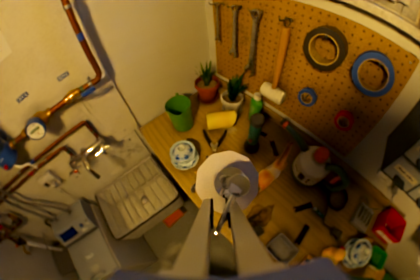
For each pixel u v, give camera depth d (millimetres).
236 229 90
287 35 415
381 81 285
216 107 849
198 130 766
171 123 807
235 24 540
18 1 198
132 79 660
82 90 459
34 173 486
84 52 406
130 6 476
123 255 698
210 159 188
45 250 646
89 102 559
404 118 268
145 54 635
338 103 436
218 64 834
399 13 207
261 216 502
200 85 841
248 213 515
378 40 243
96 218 757
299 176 522
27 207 496
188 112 690
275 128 733
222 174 161
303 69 481
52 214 661
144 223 729
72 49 413
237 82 667
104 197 811
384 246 301
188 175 629
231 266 985
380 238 322
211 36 775
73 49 415
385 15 184
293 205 509
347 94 395
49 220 640
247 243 74
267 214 504
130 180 978
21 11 223
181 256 67
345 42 293
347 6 272
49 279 472
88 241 648
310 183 510
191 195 576
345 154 496
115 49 537
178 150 597
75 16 327
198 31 737
